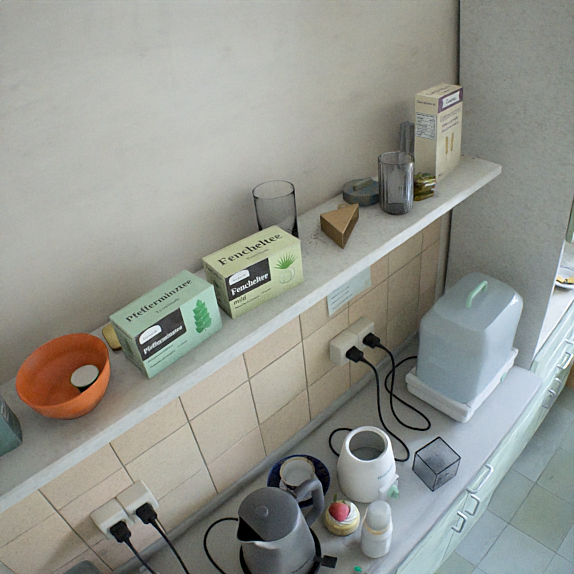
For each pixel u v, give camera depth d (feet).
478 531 5.770
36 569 2.462
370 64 2.877
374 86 2.984
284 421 3.712
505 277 4.161
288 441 3.835
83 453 1.683
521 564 5.250
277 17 2.269
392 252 3.864
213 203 2.478
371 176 3.322
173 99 2.080
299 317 3.339
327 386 3.956
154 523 2.647
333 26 2.544
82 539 2.667
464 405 3.746
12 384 1.964
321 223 2.725
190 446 3.048
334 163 3.005
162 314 1.891
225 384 3.057
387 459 3.219
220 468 3.371
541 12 2.778
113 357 2.062
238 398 3.204
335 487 3.545
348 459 3.234
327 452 3.821
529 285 3.991
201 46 2.058
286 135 2.640
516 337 4.357
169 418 2.818
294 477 3.592
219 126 2.314
